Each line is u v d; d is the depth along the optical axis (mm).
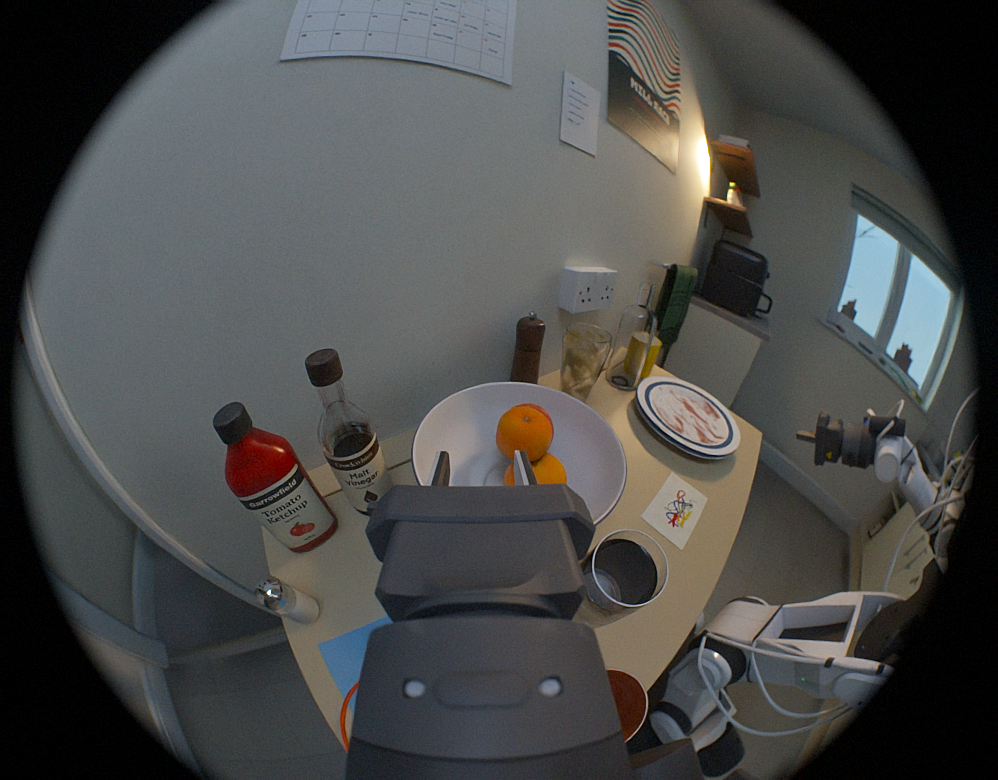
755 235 985
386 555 97
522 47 174
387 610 85
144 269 96
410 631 56
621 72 254
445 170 262
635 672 162
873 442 159
